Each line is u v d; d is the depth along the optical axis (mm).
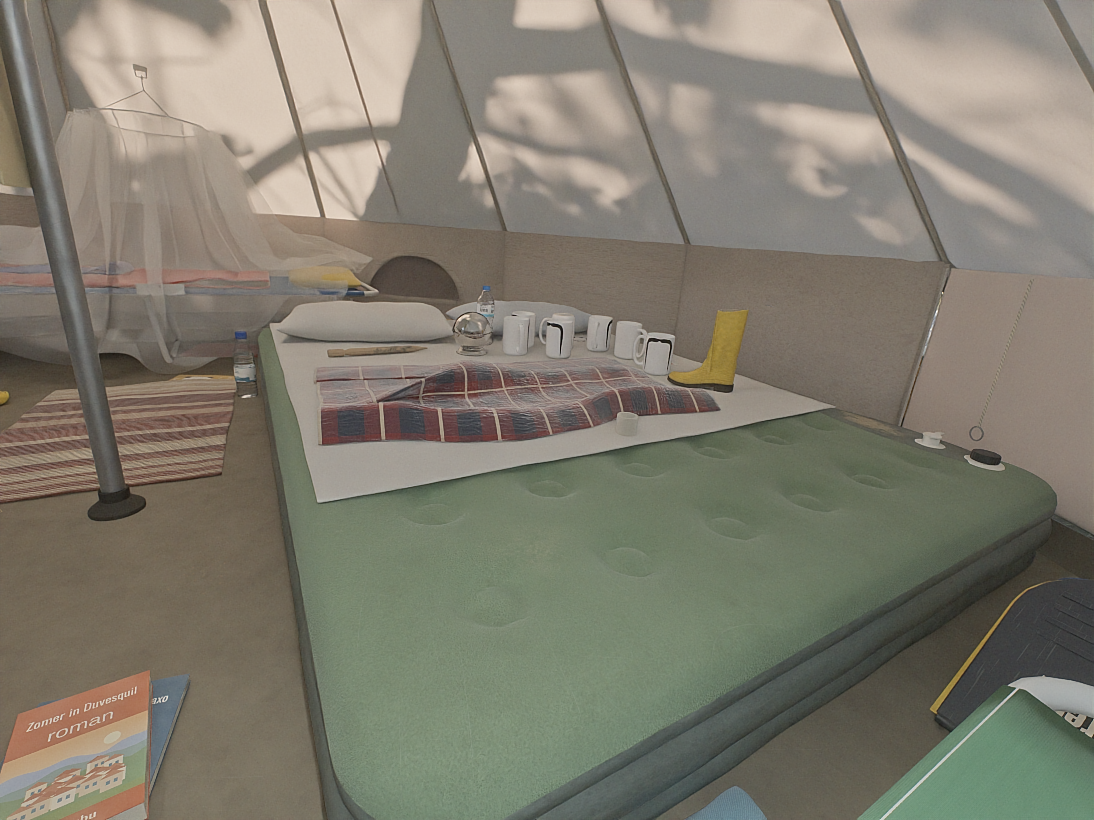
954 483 937
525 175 2217
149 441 1291
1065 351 1074
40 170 796
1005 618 691
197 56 1852
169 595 789
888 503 841
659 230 2177
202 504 1041
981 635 835
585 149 1948
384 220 2656
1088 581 675
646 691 459
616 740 430
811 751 617
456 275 2724
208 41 1818
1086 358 1034
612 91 1709
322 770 446
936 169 1163
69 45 1743
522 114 1922
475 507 744
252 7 1771
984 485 941
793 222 1639
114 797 482
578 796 422
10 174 739
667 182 1946
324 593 549
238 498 1073
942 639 820
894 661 767
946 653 791
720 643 517
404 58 1880
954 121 1023
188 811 507
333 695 444
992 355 1240
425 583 571
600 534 703
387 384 1236
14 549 866
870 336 1569
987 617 880
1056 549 1061
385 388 1127
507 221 2572
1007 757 304
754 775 584
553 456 908
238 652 696
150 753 546
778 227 1714
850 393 1639
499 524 693
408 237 2680
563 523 708
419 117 2093
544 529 688
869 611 625
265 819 506
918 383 1465
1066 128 848
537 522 703
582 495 799
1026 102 873
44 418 1381
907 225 1377
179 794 522
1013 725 325
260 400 1652
